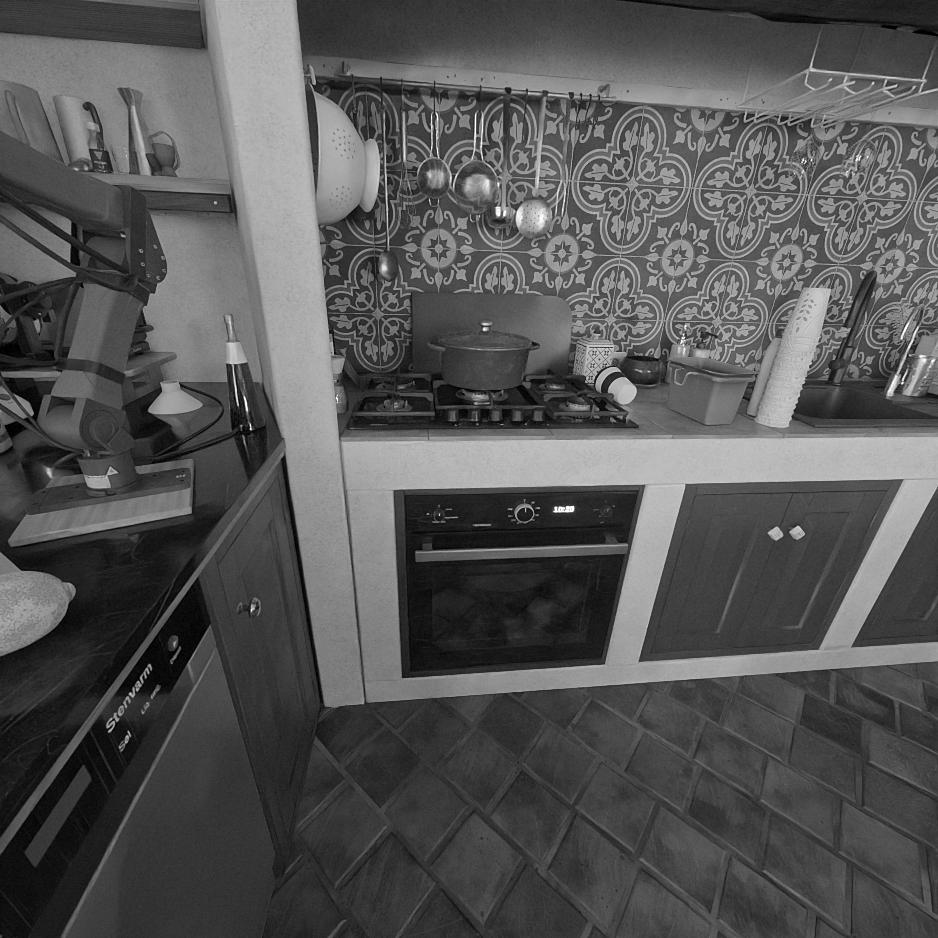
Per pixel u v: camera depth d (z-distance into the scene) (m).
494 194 1.250
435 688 1.336
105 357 0.623
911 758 1.233
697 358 1.244
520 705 1.345
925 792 1.157
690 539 1.209
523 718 1.306
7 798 0.309
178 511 0.645
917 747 1.265
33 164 0.514
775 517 1.209
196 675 0.596
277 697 0.936
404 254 1.368
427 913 0.905
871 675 1.491
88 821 0.399
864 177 1.416
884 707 1.380
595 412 1.118
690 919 0.909
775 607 1.365
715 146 1.335
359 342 1.464
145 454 0.849
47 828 0.354
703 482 1.124
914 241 1.519
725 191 1.390
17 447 0.860
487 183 1.223
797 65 1.281
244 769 0.750
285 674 0.988
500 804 1.094
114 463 0.646
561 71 1.228
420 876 0.959
